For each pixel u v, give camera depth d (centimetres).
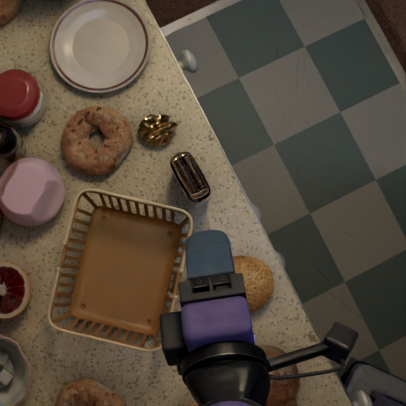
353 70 194.3
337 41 194.8
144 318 101.0
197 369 63.5
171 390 100.7
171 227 101.7
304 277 190.6
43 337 101.0
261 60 194.3
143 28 102.6
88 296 101.1
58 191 98.5
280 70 194.1
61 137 101.1
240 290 65.2
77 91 103.3
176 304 101.5
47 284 101.5
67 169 102.6
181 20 194.7
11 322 101.1
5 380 97.5
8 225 102.0
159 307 100.9
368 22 195.1
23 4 104.1
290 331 101.3
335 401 100.7
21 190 95.9
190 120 103.1
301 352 67.0
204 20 194.9
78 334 92.9
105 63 103.1
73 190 102.4
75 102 103.2
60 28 102.6
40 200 96.3
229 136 192.9
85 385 98.3
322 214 191.7
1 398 98.7
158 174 102.6
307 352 67.0
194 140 103.0
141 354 101.0
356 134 193.2
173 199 102.4
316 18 195.1
